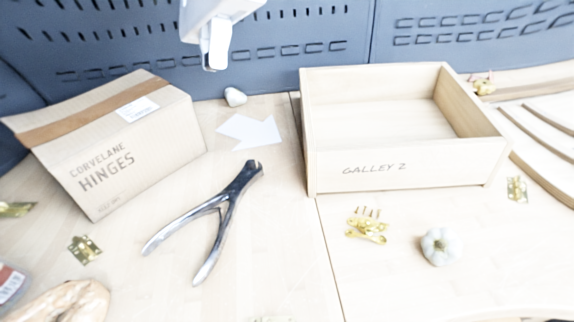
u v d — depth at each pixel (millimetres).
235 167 524
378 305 344
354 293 356
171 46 596
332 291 359
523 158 484
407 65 572
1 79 565
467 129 500
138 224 443
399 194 463
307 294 358
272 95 696
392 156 410
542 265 369
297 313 342
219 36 310
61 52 571
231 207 435
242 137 583
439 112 587
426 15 622
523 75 723
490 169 434
